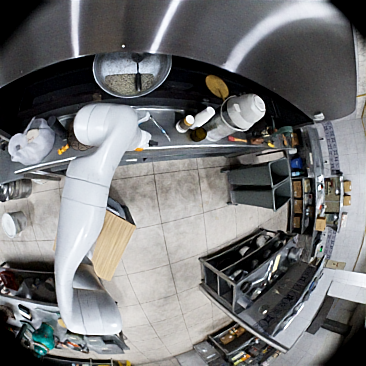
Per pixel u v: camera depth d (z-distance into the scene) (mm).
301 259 2511
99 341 535
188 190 1949
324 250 2260
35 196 1094
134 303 1541
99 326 106
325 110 584
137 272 1615
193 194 1978
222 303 1447
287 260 1686
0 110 178
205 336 2044
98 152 158
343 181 1760
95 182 159
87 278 237
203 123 815
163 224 1795
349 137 1518
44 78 395
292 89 458
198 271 1984
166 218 1814
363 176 1276
